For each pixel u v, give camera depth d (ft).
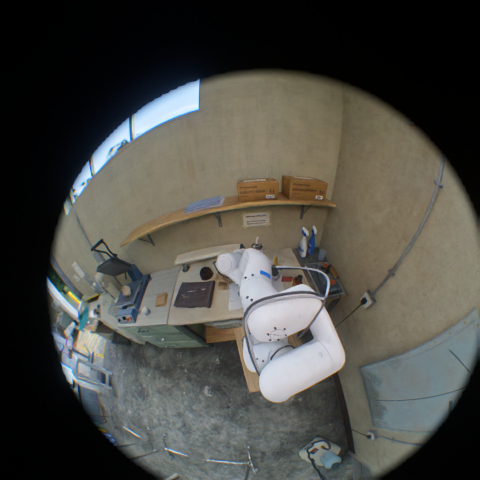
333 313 4.079
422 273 1.090
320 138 1.548
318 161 2.075
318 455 1.728
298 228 3.674
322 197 2.312
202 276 3.265
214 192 2.401
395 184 1.039
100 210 1.154
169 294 3.084
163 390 3.490
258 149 1.775
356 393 2.648
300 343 2.490
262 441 2.670
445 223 0.466
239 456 2.115
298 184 2.046
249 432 2.918
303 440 2.622
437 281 0.819
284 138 1.593
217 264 1.446
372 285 2.302
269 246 4.040
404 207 1.091
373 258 2.149
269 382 0.618
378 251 1.975
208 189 2.300
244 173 2.199
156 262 3.395
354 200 2.163
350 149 1.459
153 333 3.103
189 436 2.387
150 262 3.305
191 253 3.335
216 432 2.773
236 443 2.542
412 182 0.709
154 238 2.762
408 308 1.418
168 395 3.407
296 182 2.008
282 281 3.300
